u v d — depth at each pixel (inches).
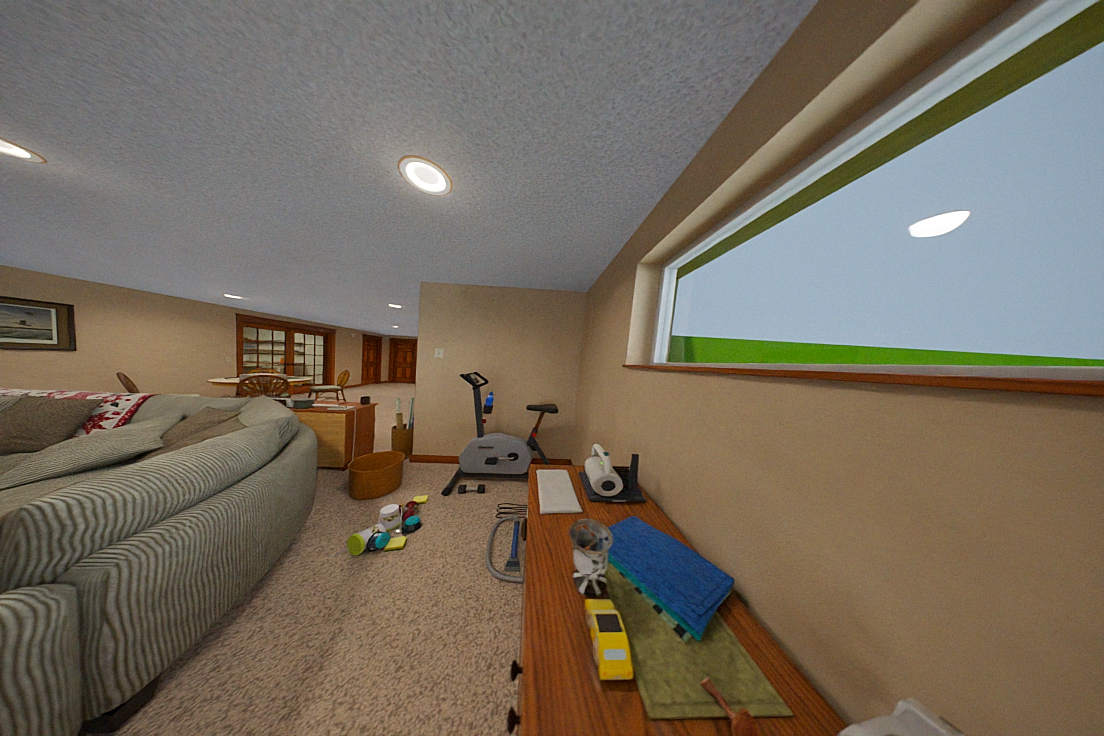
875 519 11.75
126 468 26.60
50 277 96.74
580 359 86.83
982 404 9.23
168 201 43.30
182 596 26.67
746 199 25.81
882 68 14.35
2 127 29.58
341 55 20.72
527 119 25.42
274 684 27.77
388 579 41.41
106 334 110.48
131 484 25.21
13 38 20.66
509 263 63.50
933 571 10.00
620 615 16.02
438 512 59.87
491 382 86.43
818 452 14.25
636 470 30.82
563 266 63.72
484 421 74.25
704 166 26.86
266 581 39.98
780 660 14.05
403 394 235.84
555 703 11.82
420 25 18.59
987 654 8.73
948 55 13.43
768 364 22.16
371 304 125.68
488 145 28.74
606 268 62.91
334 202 41.20
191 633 27.77
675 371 29.04
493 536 51.99
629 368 42.75
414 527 52.99
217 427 49.53
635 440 38.06
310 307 143.34
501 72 21.37
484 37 19.10
